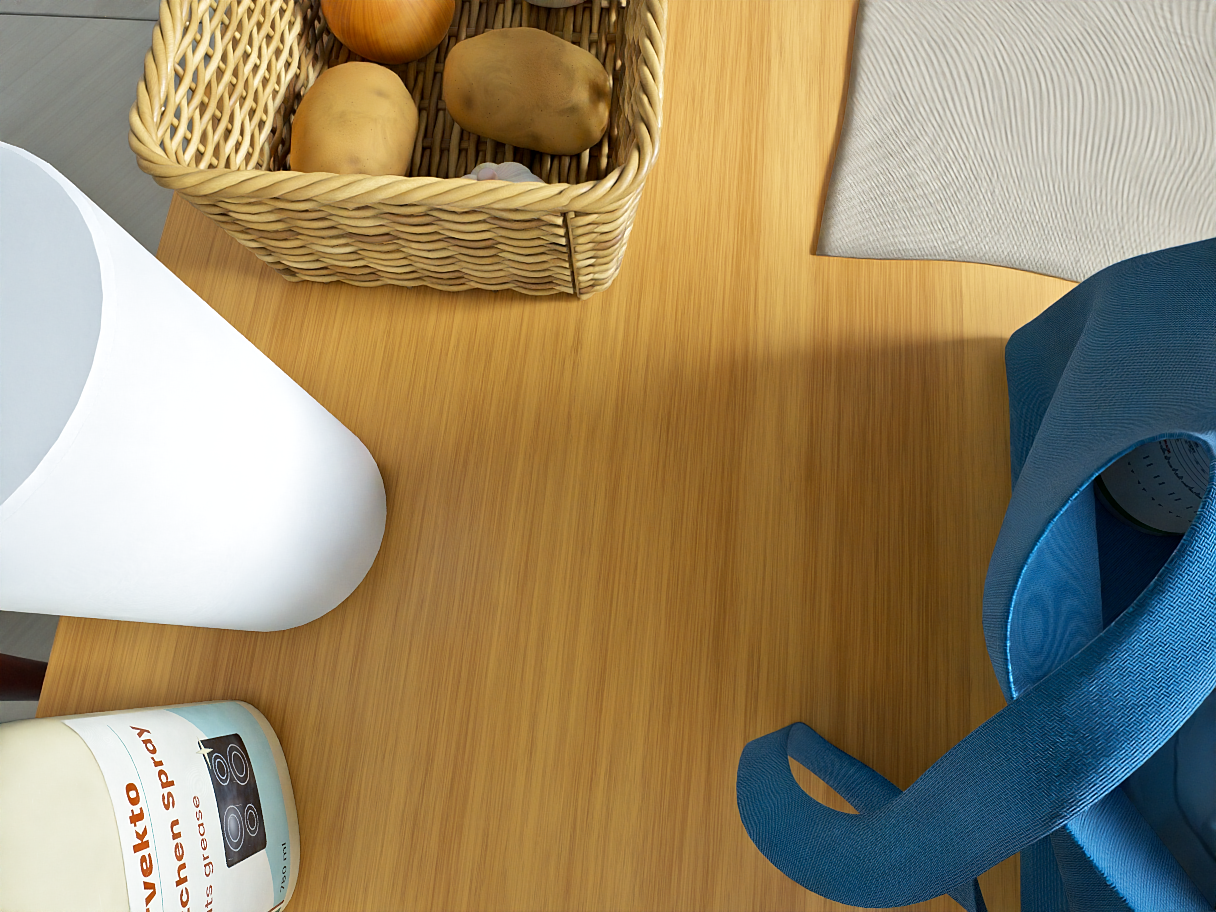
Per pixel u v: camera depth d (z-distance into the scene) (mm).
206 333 218
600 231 331
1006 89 446
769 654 367
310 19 434
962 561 378
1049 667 291
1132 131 439
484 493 388
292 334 410
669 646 368
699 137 440
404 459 392
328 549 318
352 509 333
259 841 304
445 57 447
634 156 300
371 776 354
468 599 374
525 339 409
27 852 197
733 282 417
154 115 312
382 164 379
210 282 418
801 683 364
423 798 352
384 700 363
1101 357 273
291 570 298
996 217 423
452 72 390
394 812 350
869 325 410
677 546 381
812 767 349
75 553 186
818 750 339
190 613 270
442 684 364
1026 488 251
